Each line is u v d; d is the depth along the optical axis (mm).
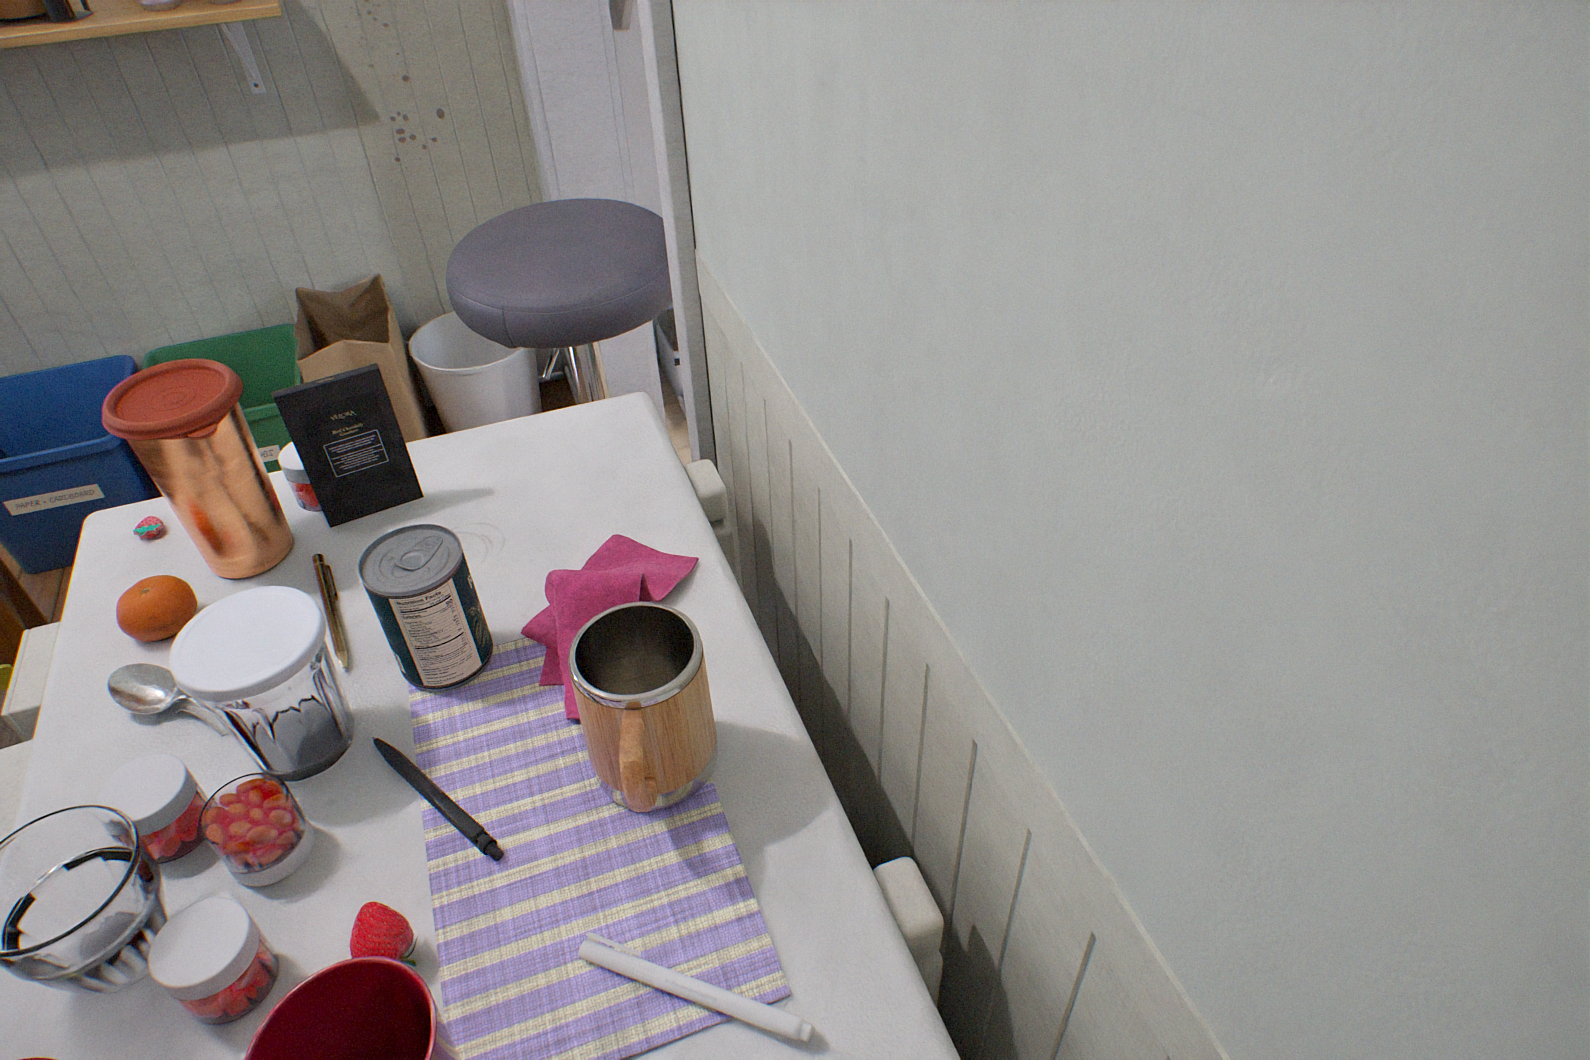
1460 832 273
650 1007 561
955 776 637
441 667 713
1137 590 392
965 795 629
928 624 613
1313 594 302
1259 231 287
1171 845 416
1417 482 258
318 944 596
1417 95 231
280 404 789
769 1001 562
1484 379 233
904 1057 541
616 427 970
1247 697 344
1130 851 450
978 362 470
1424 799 282
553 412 991
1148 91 316
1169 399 344
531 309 1315
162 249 2098
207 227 2100
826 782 673
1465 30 217
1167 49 303
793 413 777
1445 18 221
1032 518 459
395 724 714
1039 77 368
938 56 434
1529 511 231
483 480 915
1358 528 280
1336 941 332
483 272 1362
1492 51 213
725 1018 556
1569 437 218
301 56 1974
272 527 820
